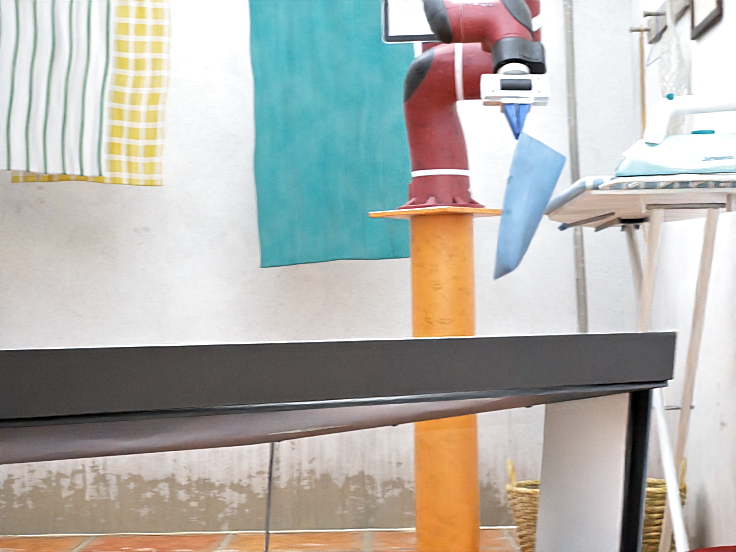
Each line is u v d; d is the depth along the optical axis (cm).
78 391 105.3
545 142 537.4
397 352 123.6
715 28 405.7
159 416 110.0
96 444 140.4
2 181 537.9
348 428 165.8
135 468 535.4
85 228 537.4
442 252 401.7
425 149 403.6
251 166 537.7
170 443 155.8
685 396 334.2
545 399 145.6
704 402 428.6
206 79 538.4
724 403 403.7
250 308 536.5
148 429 123.3
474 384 129.4
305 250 501.2
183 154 537.9
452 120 404.3
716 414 413.5
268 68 502.5
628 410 148.5
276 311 536.5
